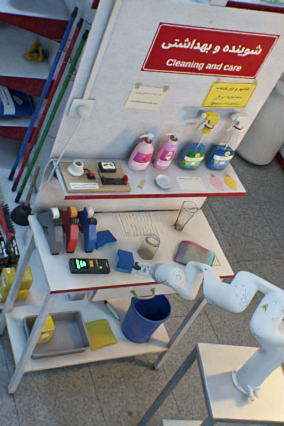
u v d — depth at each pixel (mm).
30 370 3020
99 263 2640
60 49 3267
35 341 2818
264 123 4788
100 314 3349
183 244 2896
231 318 3924
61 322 3234
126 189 2500
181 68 2363
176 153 2730
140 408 3317
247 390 2481
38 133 3535
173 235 2933
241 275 2144
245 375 2471
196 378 3551
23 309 3217
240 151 5016
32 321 3160
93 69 2219
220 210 4569
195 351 2599
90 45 2153
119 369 3427
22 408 3114
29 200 3617
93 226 2649
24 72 3499
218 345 2617
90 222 2632
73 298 3397
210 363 2544
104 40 2141
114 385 3355
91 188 2437
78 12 3211
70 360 3113
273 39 2404
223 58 2394
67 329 3218
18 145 4123
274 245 4506
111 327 3317
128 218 2910
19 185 3890
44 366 3047
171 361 3570
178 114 2548
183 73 2386
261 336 2073
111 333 3285
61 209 2773
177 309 3830
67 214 2643
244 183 4871
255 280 2127
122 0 2061
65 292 2545
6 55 3547
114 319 3357
